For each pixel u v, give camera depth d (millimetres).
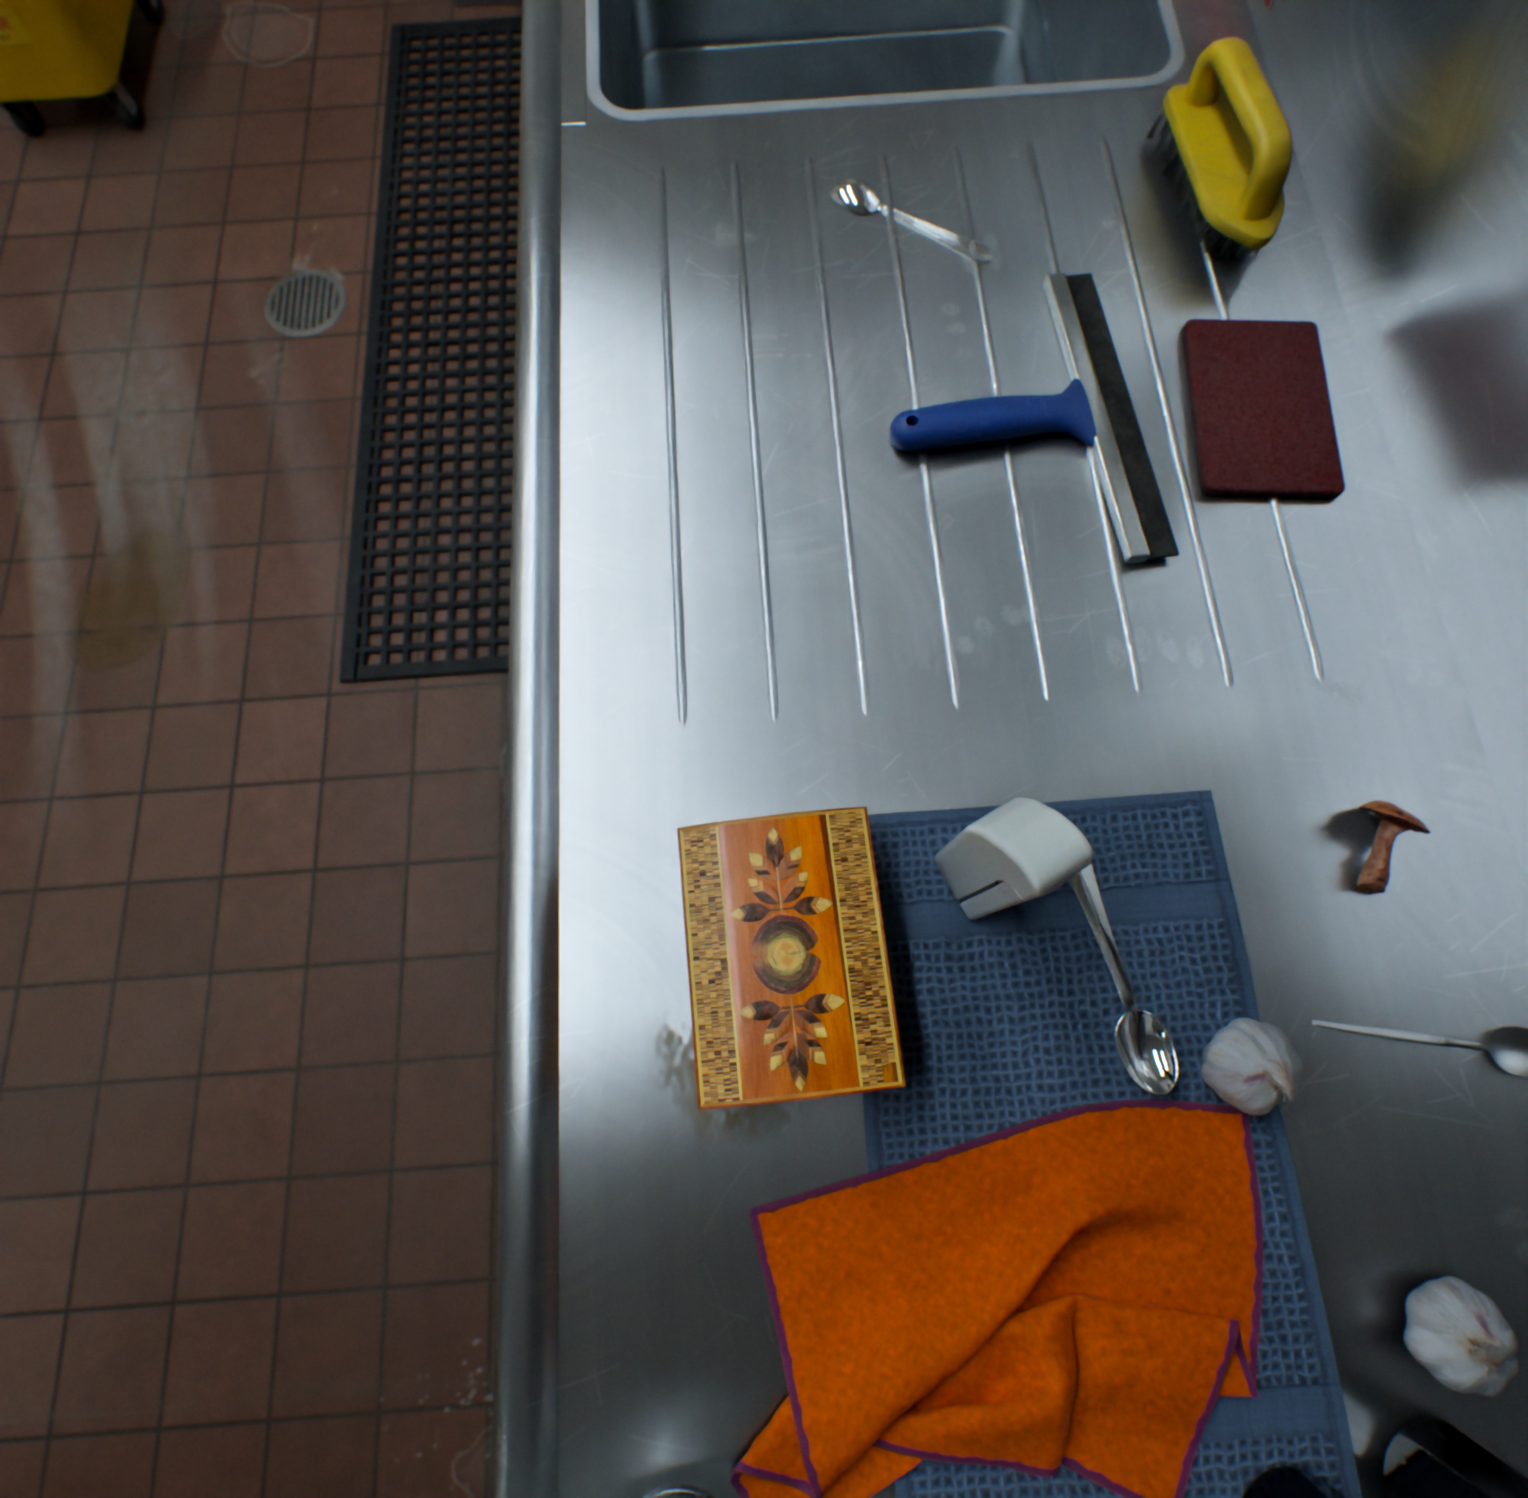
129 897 1438
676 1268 477
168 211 1857
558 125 712
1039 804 409
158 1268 1281
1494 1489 393
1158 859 535
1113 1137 489
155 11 1989
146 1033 1376
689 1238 481
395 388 1719
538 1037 502
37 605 1593
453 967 1399
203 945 1414
